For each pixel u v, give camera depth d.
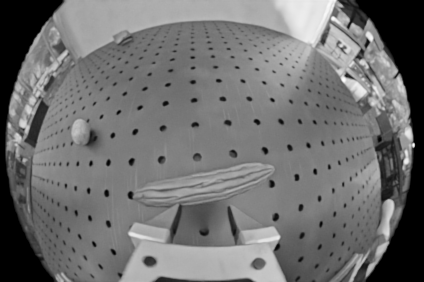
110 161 0.175
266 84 0.237
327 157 0.181
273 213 0.148
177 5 0.324
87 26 0.210
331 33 0.461
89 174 0.155
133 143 0.179
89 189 0.151
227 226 0.143
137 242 0.054
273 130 0.195
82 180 0.149
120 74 0.247
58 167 0.148
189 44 0.296
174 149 0.178
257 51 0.297
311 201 0.152
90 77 0.260
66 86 0.267
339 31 0.340
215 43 0.301
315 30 0.352
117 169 0.163
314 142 0.192
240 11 0.370
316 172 0.173
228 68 0.250
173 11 0.354
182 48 0.285
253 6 0.334
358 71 0.447
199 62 0.256
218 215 0.148
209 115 0.200
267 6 0.319
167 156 0.174
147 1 0.258
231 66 0.254
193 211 0.149
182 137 0.185
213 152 0.178
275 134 0.193
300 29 0.391
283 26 0.415
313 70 0.303
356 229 0.109
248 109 0.208
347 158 0.182
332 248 0.108
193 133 0.188
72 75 0.298
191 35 0.327
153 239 0.054
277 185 0.163
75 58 0.317
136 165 0.167
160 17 0.370
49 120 0.200
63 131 0.184
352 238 0.102
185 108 0.204
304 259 0.112
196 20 0.419
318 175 0.168
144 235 0.054
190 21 0.413
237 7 0.350
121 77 0.242
